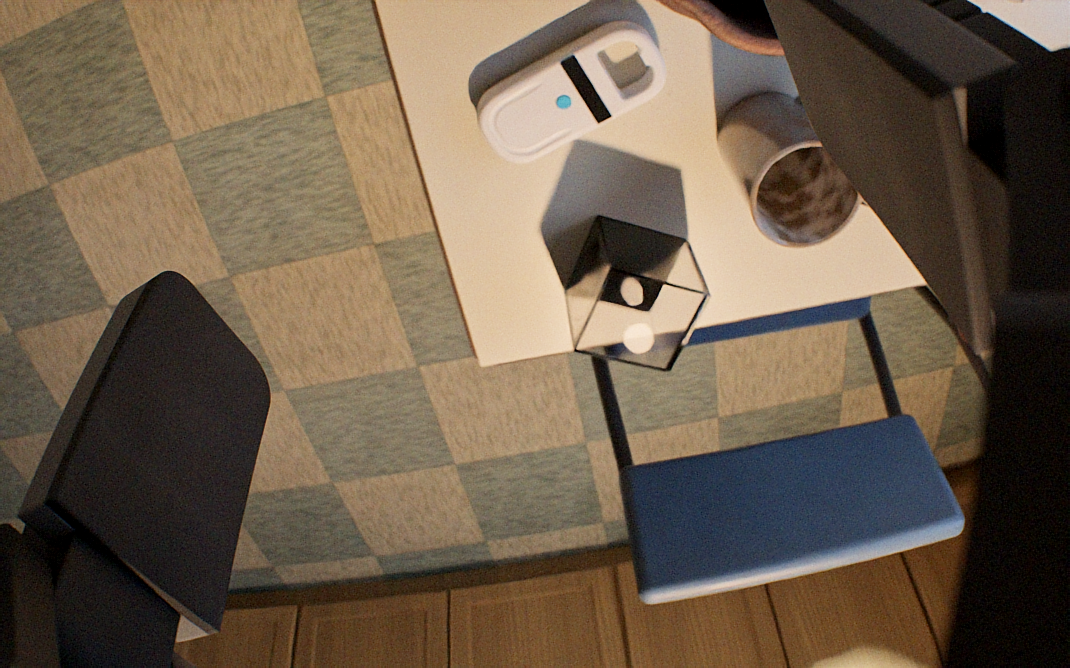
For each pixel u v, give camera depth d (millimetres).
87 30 1143
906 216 59
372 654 1837
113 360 70
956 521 788
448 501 1922
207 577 71
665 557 823
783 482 877
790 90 560
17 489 1829
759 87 557
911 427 906
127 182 1334
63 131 1251
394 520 1955
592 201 608
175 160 1321
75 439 62
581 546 2071
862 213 630
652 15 520
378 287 1530
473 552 2055
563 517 1990
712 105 565
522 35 523
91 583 58
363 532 1979
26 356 1556
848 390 1801
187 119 1276
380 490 1883
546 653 1776
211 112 1275
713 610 1788
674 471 916
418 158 575
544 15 515
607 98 534
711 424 1827
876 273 669
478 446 1812
